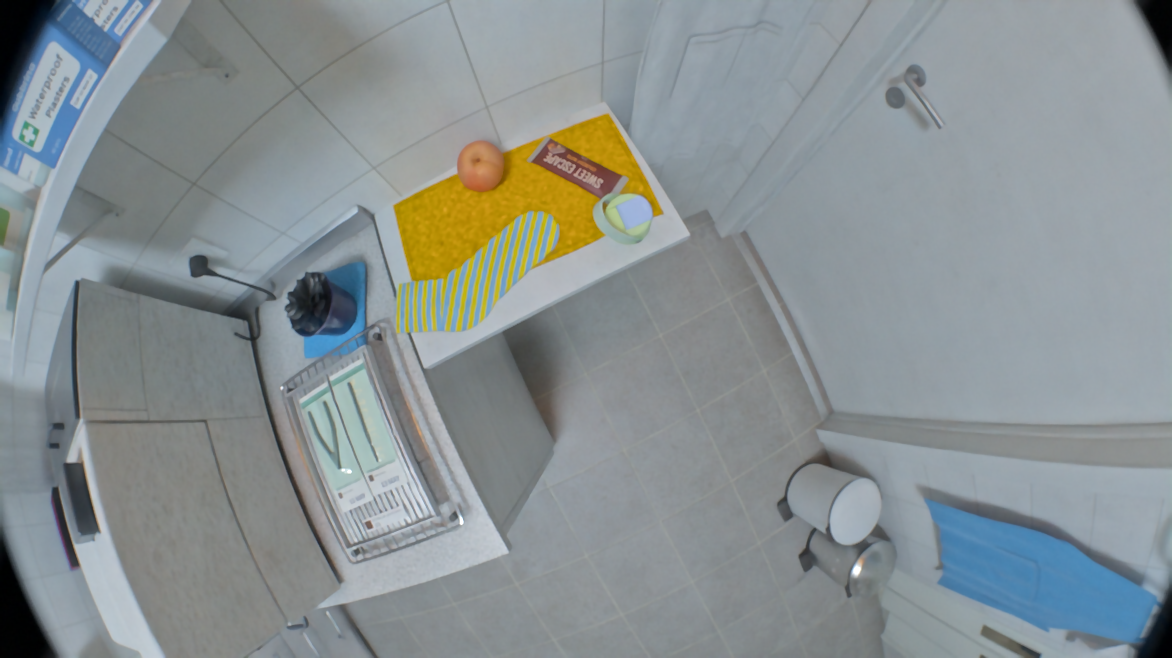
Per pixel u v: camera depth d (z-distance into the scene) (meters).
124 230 0.201
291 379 0.496
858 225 0.877
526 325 1.450
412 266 0.549
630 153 0.578
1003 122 0.329
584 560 1.317
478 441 0.652
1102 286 0.216
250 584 0.288
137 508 0.166
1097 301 0.234
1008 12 0.183
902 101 0.536
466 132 0.516
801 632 1.244
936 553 0.765
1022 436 0.462
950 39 0.338
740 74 0.586
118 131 0.116
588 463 1.376
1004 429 0.528
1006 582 0.398
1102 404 0.233
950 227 0.575
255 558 0.324
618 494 1.359
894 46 0.442
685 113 0.645
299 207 0.439
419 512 0.466
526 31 0.383
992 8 0.209
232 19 0.148
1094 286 0.236
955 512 0.617
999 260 0.469
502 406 0.936
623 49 0.486
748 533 1.331
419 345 0.535
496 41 0.378
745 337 1.447
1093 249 0.222
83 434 0.117
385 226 0.564
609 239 0.560
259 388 0.501
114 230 0.184
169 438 0.265
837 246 1.005
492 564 1.310
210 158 0.256
